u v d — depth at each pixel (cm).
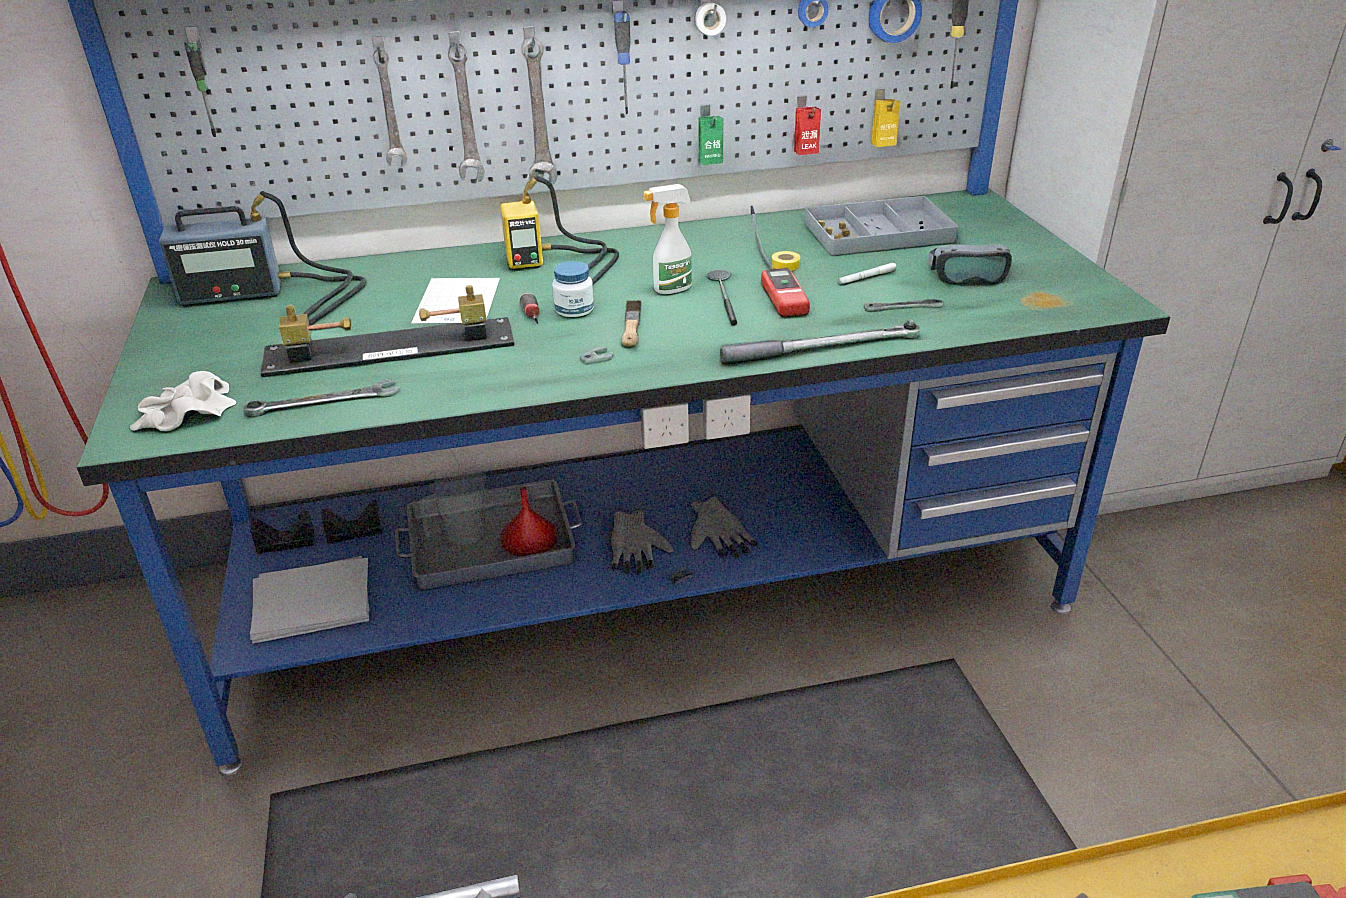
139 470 177.4
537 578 246.0
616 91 233.4
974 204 262.3
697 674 242.5
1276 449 287.8
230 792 218.3
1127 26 219.5
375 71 219.9
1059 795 213.9
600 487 275.3
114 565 271.6
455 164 237.6
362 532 259.1
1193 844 118.2
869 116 250.4
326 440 182.4
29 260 228.1
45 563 266.8
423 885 199.2
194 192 224.5
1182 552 275.3
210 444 179.2
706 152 239.1
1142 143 226.9
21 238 225.4
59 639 256.6
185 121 216.8
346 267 238.1
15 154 216.6
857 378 205.8
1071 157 244.2
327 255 242.0
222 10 207.8
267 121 220.3
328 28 213.6
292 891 198.9
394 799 215.2
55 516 261.4
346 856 204.7
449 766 221.7
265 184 226.9
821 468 280.5
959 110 255.0
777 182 258.0
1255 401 276.2
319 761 224.3
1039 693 236.2
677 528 260.5
